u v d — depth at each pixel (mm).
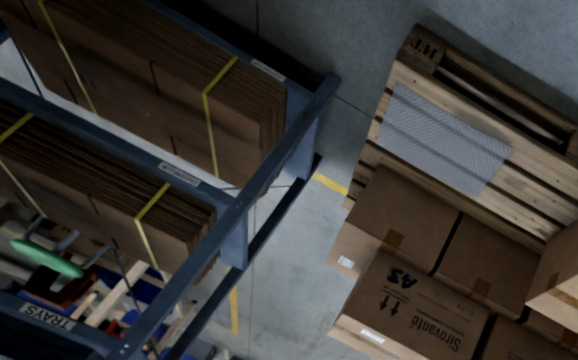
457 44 1252
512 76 1265
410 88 1243
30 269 6298
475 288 1510
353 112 1618
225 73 1405
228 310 4523
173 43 1389
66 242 2643
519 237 1589
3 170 1296
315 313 3620
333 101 1613
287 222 2513
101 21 1348
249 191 1299
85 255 3548
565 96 1254
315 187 2113
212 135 1522
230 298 4153
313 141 1614
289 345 4783
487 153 1329
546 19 1114
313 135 1586
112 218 1306
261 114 1387
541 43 1164
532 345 1552
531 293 1427
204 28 1422
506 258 1581
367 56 1401
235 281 1646
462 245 1549
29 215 4223
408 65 1194
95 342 1092
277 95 1427
